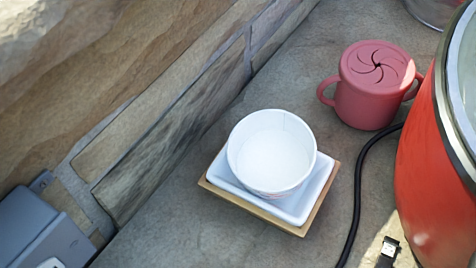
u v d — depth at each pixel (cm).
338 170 51.2
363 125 52.4
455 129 32.6
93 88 34.0
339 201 48.9
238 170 45.9
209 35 46.5
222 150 47.7
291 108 56.8
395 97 48.6
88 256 35.2
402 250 45.4
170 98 45.1
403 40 63.3
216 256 45.8
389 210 48.0
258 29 56.3
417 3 64.8
